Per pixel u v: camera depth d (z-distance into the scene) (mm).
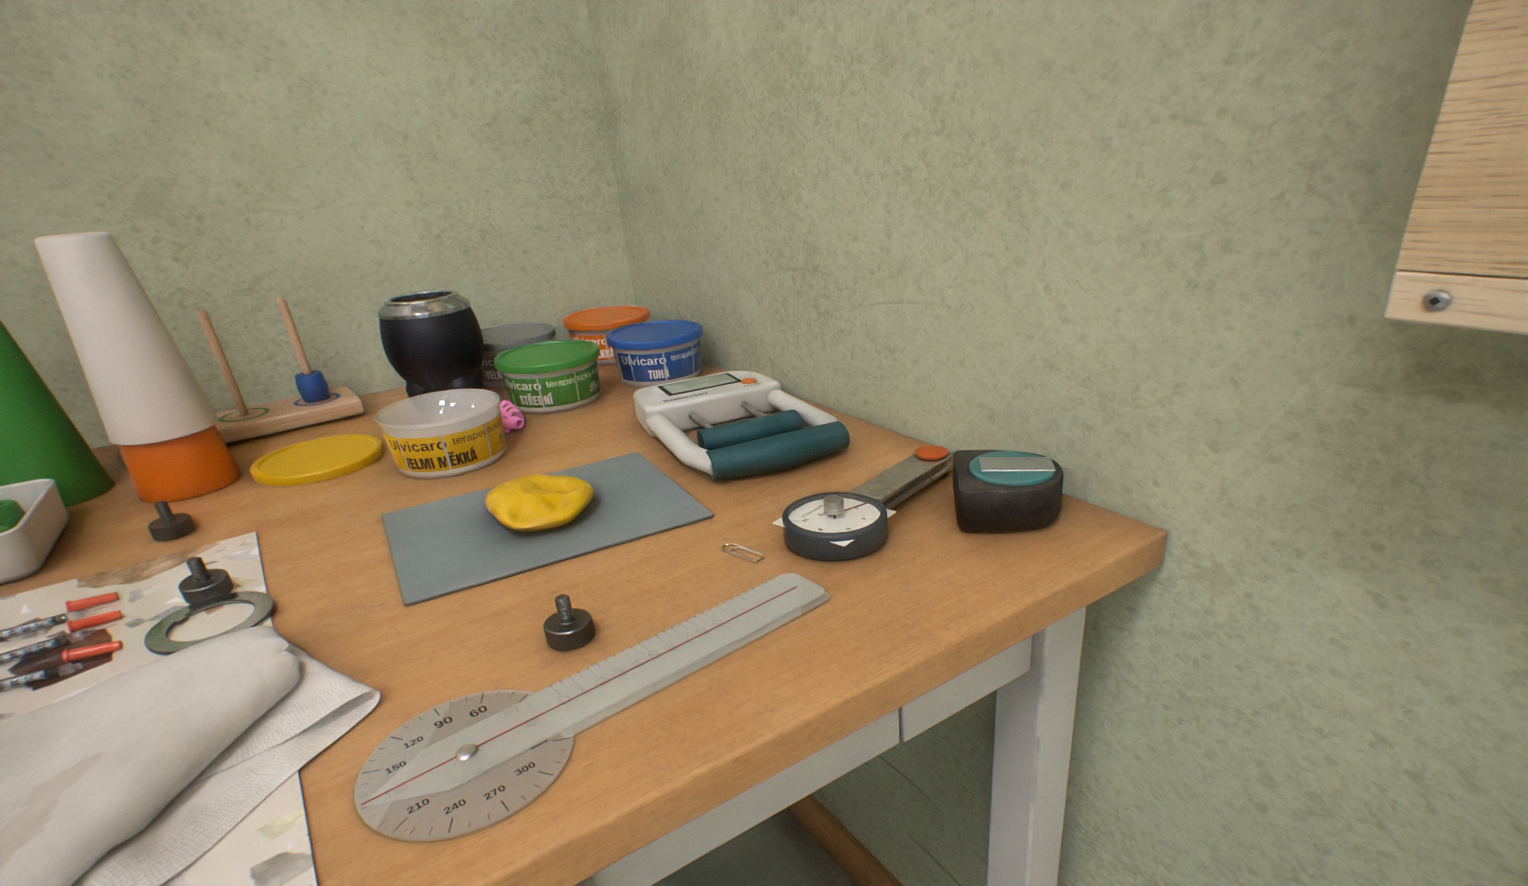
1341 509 413
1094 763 621
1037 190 501
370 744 361
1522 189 254
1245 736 503
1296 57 368
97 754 333
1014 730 569
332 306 867
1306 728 467
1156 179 437
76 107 711
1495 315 268
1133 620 546
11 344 620
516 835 307
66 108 708
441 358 779
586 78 936
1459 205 267
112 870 294
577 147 956
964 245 564
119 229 751
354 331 887
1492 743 393
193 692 366
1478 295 270
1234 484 455
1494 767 395
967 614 425
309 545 554
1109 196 463
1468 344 350
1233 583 476
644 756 342
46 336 748
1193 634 510
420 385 800
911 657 394
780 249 750
